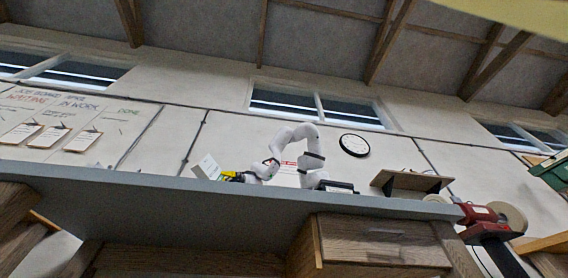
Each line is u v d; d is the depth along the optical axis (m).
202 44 2.690
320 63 2.860
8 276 0.788
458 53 2.875
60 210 0.663
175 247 0.907
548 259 1.155
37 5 2.427
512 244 1.292
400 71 2.956
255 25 2.615
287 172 1.439
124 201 0.613
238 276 0.943
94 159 1.248
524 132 2.733
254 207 0.630
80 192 0.578
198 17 2.550
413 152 1.872
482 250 1.251
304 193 0.617
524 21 0.173
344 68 2.905
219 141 1.562
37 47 2.247
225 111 1.818
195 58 2.561
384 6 2.578
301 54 2.796
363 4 2.559
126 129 1.471
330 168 1.548
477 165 1.889
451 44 2.817
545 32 0.159
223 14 2.546
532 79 3.092
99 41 2.465
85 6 2.451
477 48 2.855
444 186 1.464
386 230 0.583
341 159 1.642
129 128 1.483
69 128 1.368
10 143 1.211
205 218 0.694
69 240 0.937
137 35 2.476
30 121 1.380
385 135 2.000
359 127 2.028
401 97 2.732
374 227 0.628
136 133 1.459
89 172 0.551
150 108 1.686
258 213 0.661
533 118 2.963
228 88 2.160
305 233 0.675
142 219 0.706
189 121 1.674
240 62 2.699
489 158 2.007
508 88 3.142
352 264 0.554
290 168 1.472
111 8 2.470
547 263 1.151
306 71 2.902
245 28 2.626
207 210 0.650
